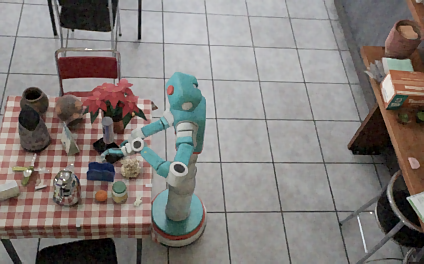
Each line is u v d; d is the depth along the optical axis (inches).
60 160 100.20
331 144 148.85
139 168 99.28
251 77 160.58
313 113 155.08
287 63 166.52
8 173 97.06
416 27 124.73
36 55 153.85
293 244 128.12
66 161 100.24
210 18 174.53
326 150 147.28
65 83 148.96
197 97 81.72
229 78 159.04
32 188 95.86
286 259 125.47
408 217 113.79
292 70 164.91
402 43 121.62
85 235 95.55
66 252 101.09
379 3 153.32
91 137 104.36
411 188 106.56
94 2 131.73
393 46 123.66
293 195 136.67
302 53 170.32
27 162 98.98
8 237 93.92
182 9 175.31
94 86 149.76
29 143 97.92
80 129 105.16
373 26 156.87
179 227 120.27
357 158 147.08
